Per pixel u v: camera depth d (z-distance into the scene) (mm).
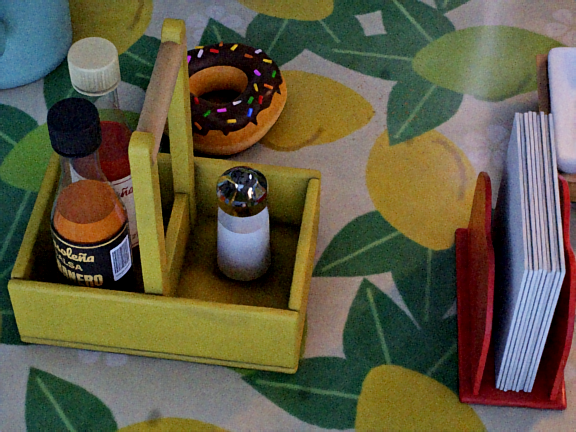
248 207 824
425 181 951
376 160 963
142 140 715
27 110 994
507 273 809
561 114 926
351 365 852
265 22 1056
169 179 894
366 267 902
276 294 879
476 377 817
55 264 894
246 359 840
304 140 976
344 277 897
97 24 1054
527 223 761
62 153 750
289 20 1057
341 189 946
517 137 803
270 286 883
